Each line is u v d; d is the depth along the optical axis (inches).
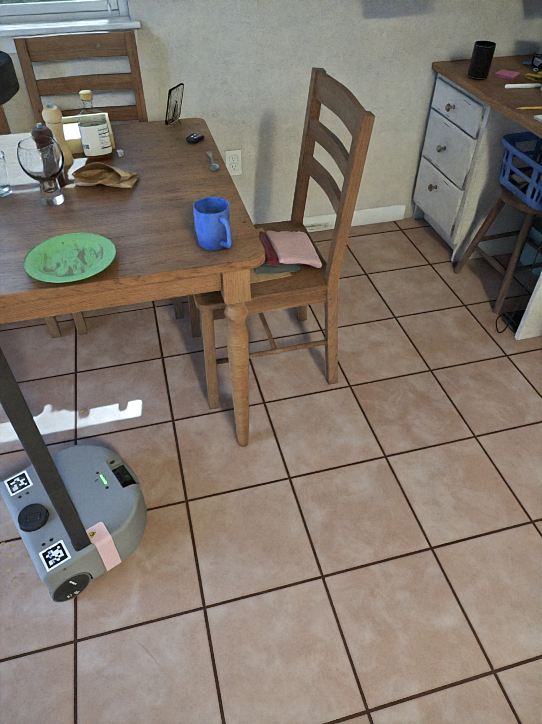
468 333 85.72
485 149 85.94
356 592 56.04
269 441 70.17
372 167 102.28
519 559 58.66
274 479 65.98
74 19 77.31
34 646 52.22
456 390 76.77
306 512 62.73
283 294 64.05
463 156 88.76
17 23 75.54
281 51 84.61
